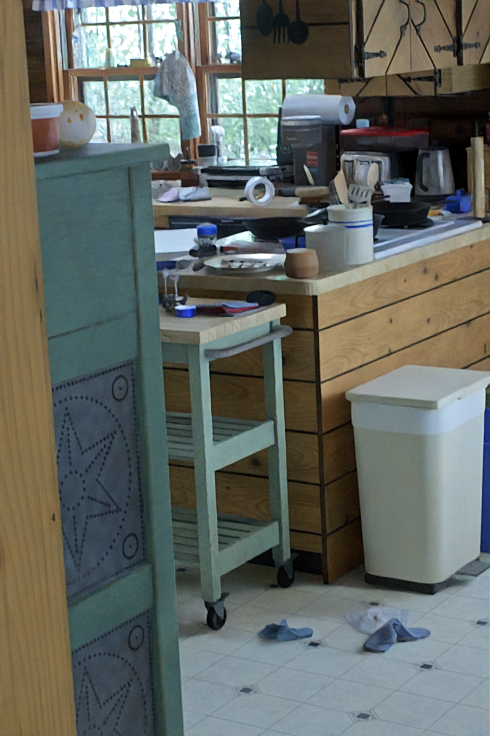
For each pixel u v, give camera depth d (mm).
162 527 2164
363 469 4679
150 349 2111
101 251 2013
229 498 4923
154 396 2126
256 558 4989
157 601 2170
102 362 2032
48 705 1765
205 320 4400
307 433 4721
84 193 1976
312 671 4168
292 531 4821
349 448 4830
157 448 2141
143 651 2169
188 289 4846
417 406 4519
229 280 4734
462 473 4696
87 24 7537
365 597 4673
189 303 4671
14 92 1643
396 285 5002
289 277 4651
